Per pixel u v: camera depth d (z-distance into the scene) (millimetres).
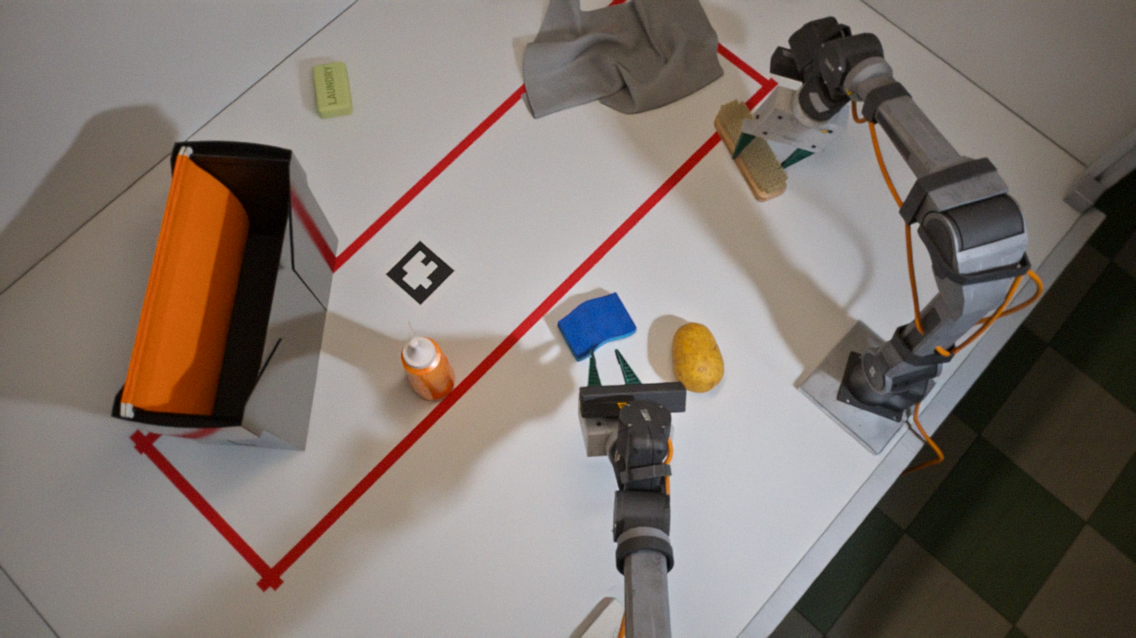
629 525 894
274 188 1171
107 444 1228
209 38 1268
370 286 1308
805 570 1191
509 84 1421
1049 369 2087
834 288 1318
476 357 1276
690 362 1207
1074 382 2078
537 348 1282
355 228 1337
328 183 1360
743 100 1417
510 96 1413
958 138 1402
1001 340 1299
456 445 1235
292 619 1159
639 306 1304
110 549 1183
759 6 1475
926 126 940
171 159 1082
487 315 1296
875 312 1307
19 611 1119
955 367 1281
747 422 1251
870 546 1952
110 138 1253
